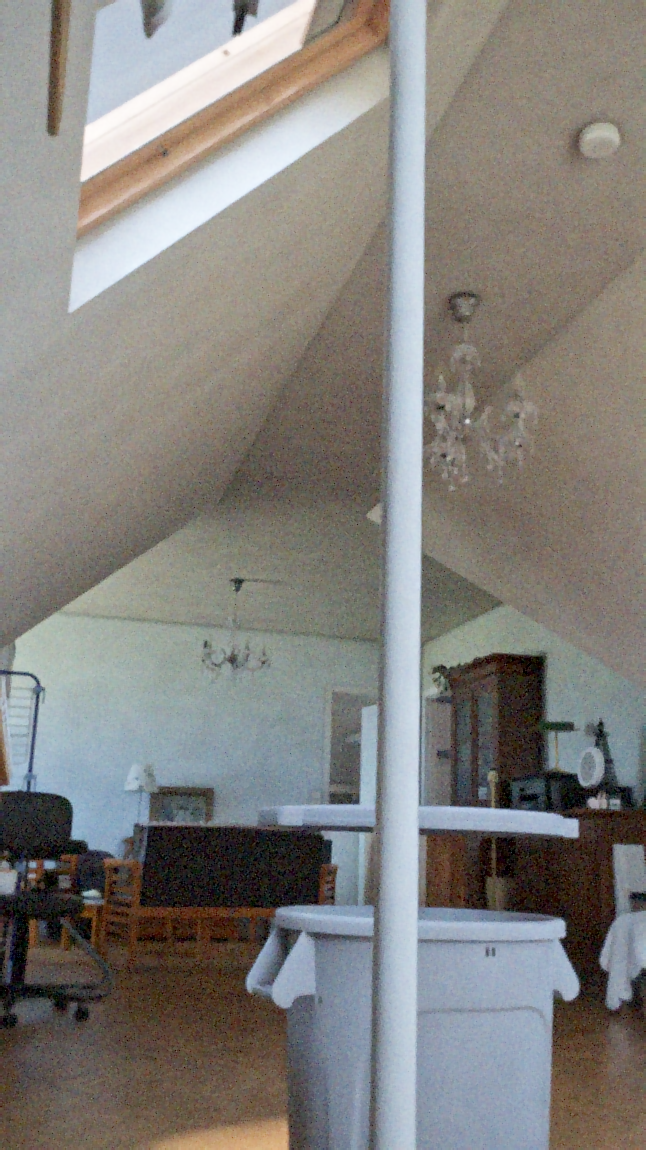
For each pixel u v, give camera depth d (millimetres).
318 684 9294
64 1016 4305
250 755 8985
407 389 664
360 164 2608
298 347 3947
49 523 3336
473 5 2258
